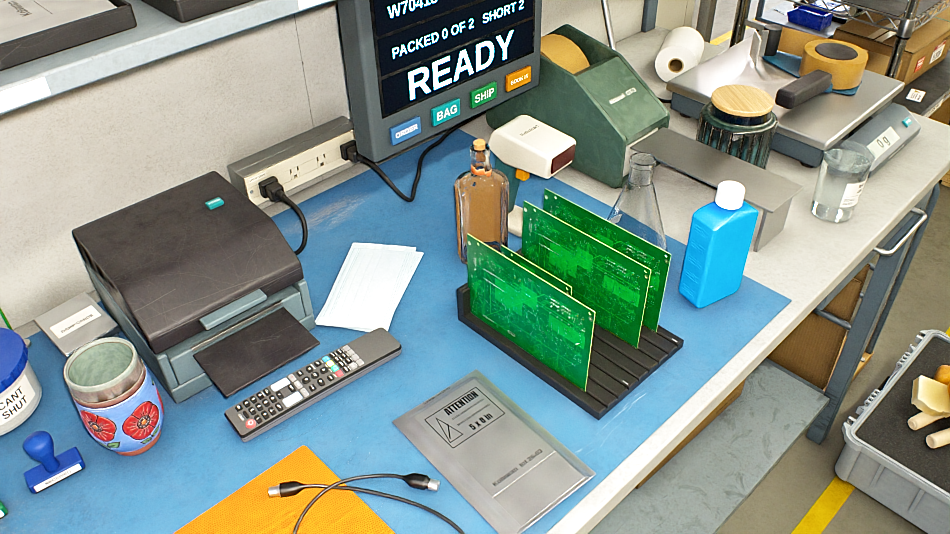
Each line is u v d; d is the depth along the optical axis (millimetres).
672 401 893
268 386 903
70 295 1051
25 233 966
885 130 1296
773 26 1443
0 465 838
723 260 972
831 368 1965
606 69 1226
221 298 879
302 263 1110
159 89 1008
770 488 1829
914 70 2244
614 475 818
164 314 849
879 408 1817
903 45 1727
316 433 868
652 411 882
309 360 958
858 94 1342
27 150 921
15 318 1008
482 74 1121
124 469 833
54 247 1003
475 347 970
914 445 1728
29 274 995
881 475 1736
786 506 1788
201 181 1011
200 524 777
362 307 1022
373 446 853
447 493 803
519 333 939
